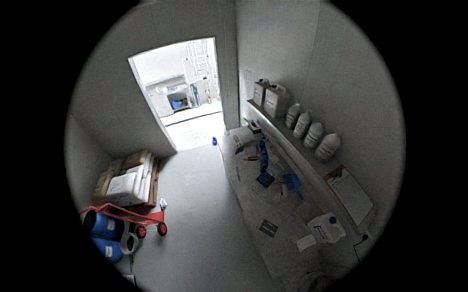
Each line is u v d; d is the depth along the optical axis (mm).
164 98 3310
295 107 652
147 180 1665
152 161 2014
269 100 841
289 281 595
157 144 2061
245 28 978
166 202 1632
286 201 820
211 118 3431
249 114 1771
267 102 878
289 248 568
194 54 3134
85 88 783
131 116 1461
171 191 1783
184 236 1272
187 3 741
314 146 590
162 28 861
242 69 1471
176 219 1443
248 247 1177
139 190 1396
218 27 1089
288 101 859
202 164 2200
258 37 864
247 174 1030
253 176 1011
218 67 1510
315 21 351
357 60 279
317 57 468
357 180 432
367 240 319
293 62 649
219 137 1422
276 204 812
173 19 833
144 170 1670
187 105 3904
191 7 795
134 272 754
